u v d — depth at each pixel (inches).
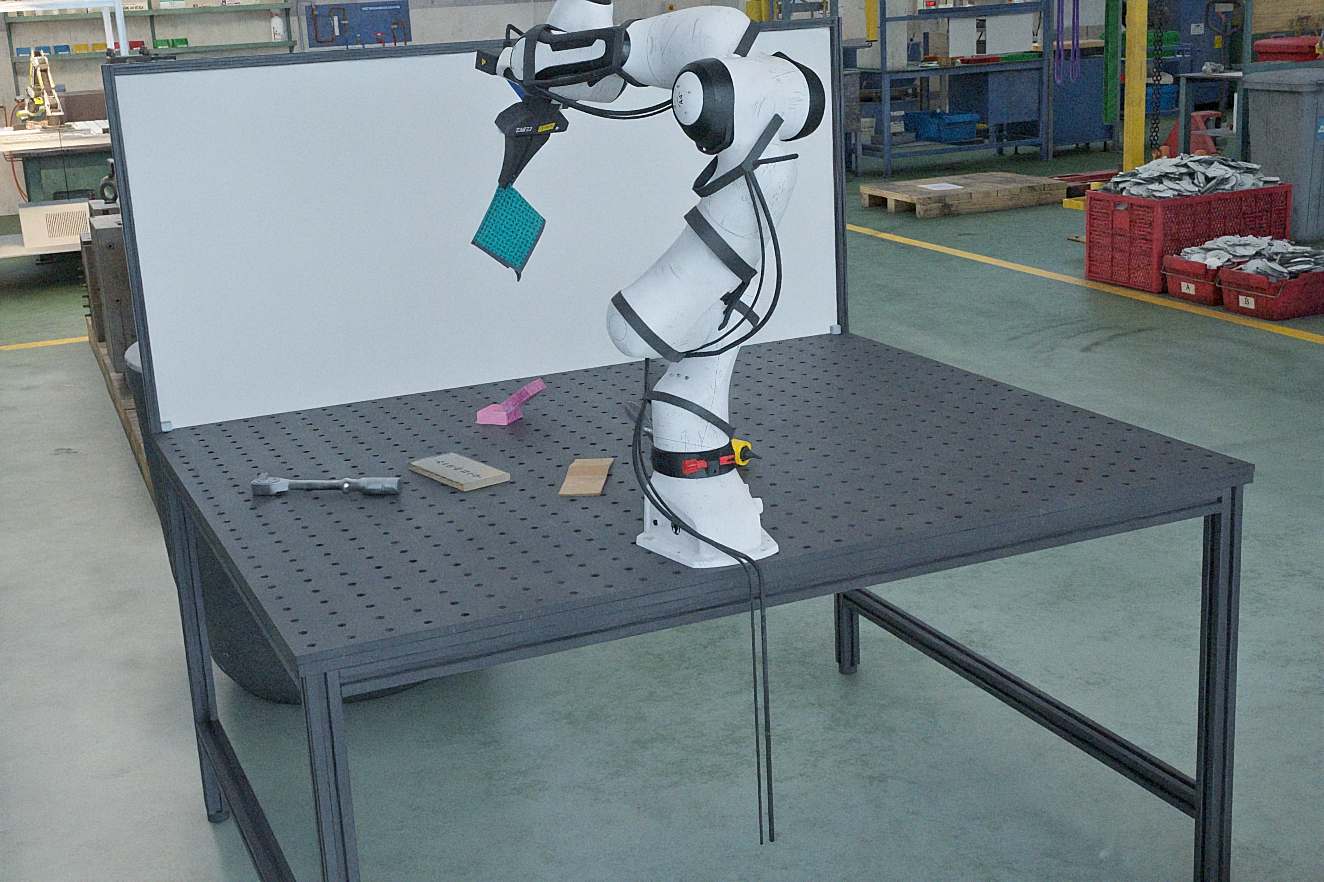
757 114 88.00
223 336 131.04
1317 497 202.24
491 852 130.01
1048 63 538.22
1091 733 124.60
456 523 104.31
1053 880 121.96
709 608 94.45
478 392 137.46
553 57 97.52
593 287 142.44
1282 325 293.12
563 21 102.20
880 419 122.82
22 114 400.00
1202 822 114.52
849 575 98.05
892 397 128.84
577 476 111.76
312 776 88.20
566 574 94.34
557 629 90.82
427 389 138.54
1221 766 113.17
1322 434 227.71
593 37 95.06
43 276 417.96
